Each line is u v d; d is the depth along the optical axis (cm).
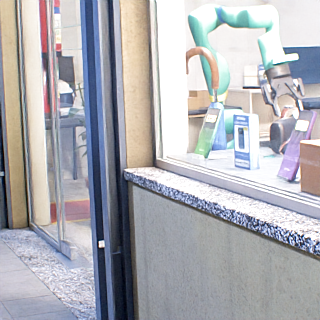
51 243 377.3
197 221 199.0
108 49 241.3
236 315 183.3
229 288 185.5
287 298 161.1
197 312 203.8
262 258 169.5
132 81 241.4
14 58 407.3
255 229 168.8
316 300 150.9
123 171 243.0
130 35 239.6
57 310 281.9
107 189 242.3
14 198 415.3
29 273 330.8
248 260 175.5
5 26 403.7
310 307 153.1
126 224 245.8
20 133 412.8
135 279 245.5
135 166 244.8
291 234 155.3
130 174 237.5
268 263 167.3
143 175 229.7
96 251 257.6
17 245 379.3
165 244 220.0
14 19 405.0
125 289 249.1
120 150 242.4
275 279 165.1
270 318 168.4
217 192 198.8
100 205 255.8
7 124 409.8
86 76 251.0
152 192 225.6
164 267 222.2
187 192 200.7
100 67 237.4
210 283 195.0
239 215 175.0
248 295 176.9
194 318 205.9
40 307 285.7
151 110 244.4
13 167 413.4
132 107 242.3
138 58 241.3
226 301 187.5
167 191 212.0
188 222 204.2
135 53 240.8
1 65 405.2
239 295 181.0
